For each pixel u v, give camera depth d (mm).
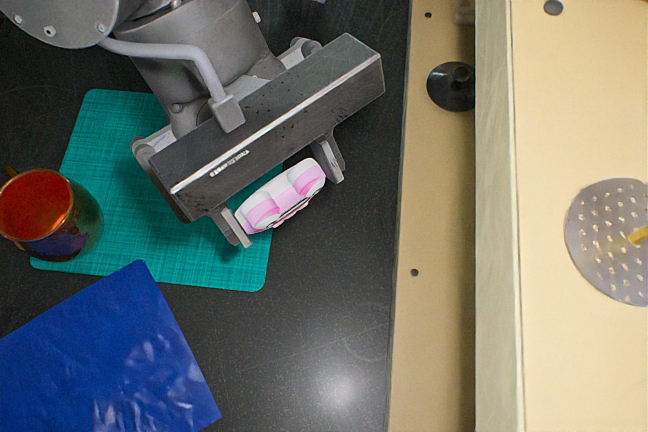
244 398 528
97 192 615
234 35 264
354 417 520
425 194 558
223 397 529
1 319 561
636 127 180
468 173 566
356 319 557
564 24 197
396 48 693
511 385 158
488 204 205
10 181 516
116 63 689
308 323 556
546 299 157
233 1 262
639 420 144
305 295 568
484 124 224
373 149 636
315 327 554
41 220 585
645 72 188
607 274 159
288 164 629
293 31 706
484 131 223
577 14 199
